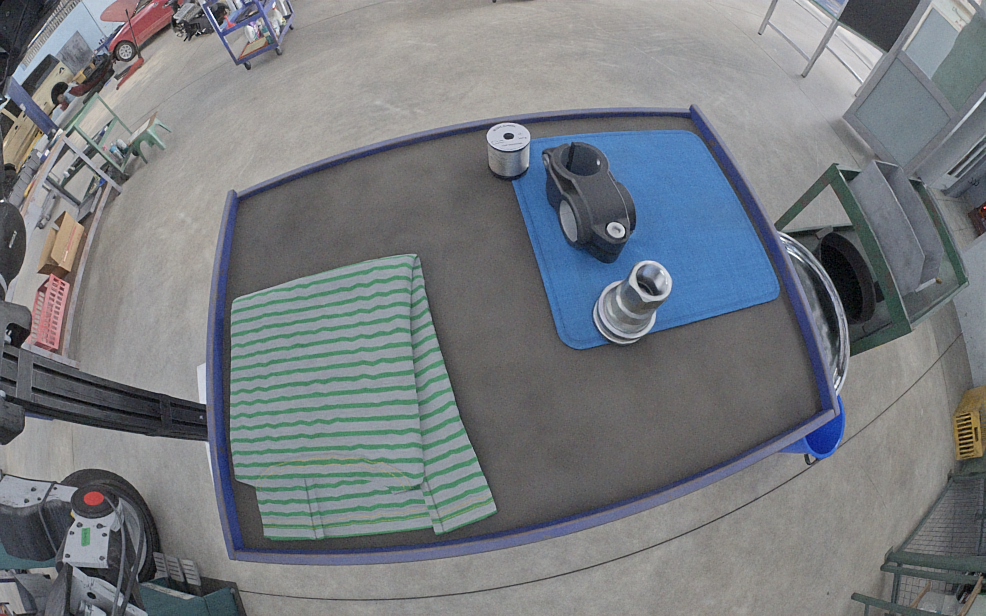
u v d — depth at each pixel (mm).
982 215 1327
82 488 151
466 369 324
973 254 926
